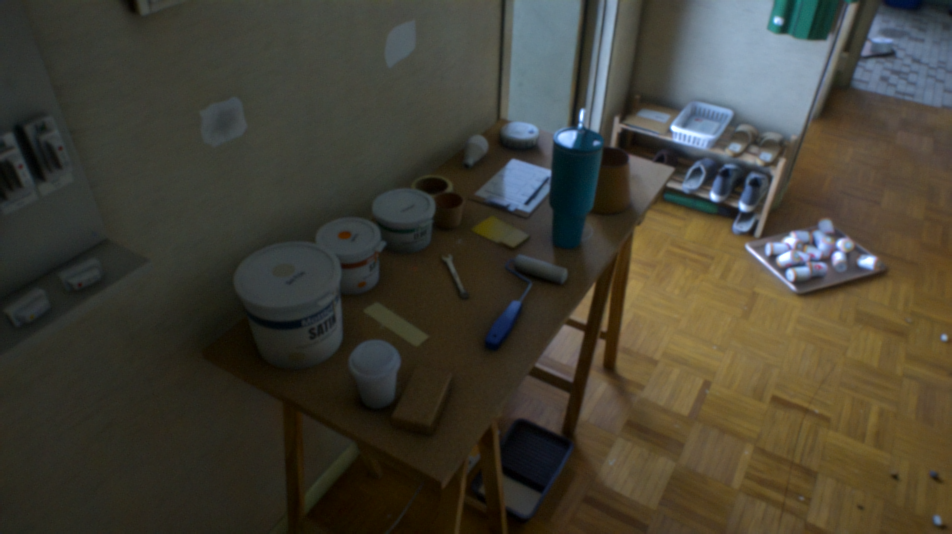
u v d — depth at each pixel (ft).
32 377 3.225
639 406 6.977
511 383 3.907
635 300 8.264
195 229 3.807
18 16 2.572
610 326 6.866
